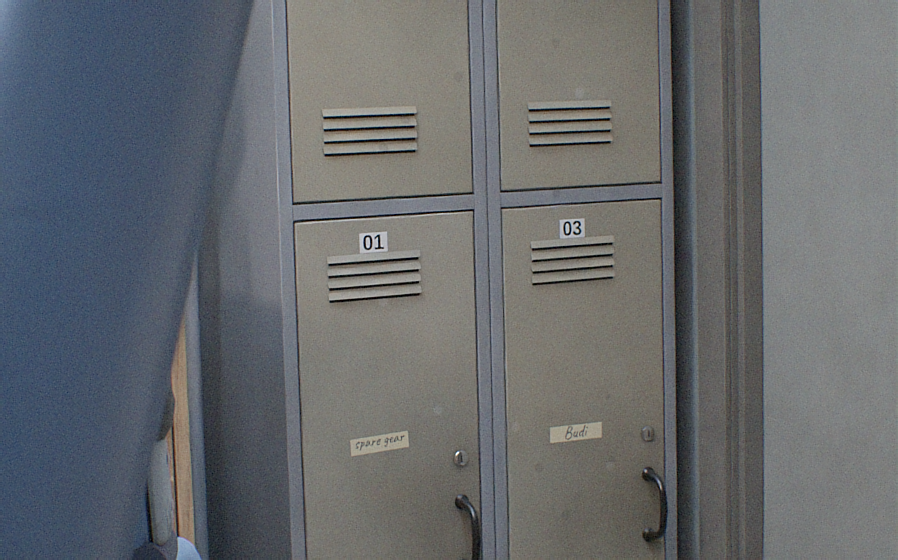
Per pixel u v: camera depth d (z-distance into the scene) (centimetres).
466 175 243.2
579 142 250.8
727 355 255.9
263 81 232.5
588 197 252.3
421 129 239.5
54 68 6.4
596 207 253.1
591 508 257.1
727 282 254.8
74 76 6.5
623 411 258.2
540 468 252.6
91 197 6.5
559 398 253.0
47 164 6.4
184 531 212.5
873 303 235.1
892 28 227.6
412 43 237.8
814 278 245.6
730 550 259.3
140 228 6.7
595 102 251.4
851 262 238.4
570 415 254.1
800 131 245.8
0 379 6.2
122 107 6.6
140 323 6.8
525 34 245.5
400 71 237.3
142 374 6.8
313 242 233.8
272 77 229.7
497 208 245.8
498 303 247.2
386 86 236.6
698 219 258.7
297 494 235.9
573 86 249.6
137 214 6.7
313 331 234.9
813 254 245.4
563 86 248.9
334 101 233.4
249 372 244.8
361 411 239.1
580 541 256.8
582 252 252.5
